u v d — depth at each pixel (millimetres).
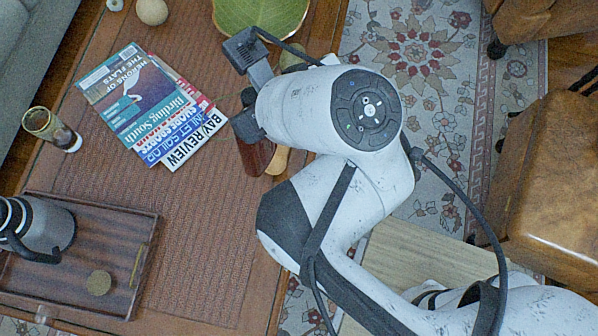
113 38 1141
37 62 1522
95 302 895
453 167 1540
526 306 298
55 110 1060
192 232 960
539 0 1304
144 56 1081
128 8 1175
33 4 1395
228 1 1141
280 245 353
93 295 900
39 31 1498
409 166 388
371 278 338
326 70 334
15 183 1540
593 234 1022
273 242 360
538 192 1071
